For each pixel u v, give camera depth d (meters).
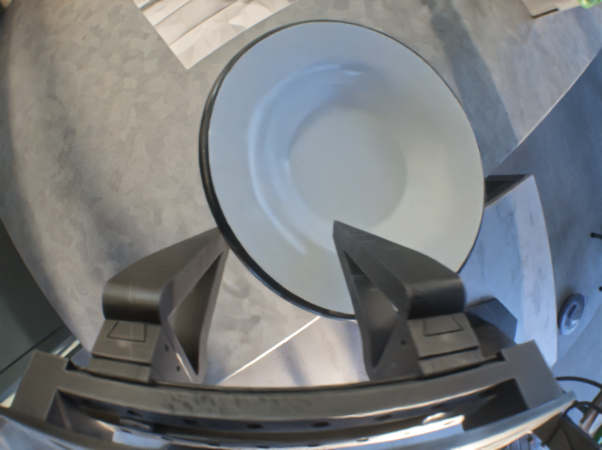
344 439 0.068
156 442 0.393
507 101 0.235
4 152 0.198
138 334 0.067
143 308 0.069
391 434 0.070
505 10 0.222
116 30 0.197
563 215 1.246
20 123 0.197
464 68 0.228
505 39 0.227
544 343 0.440
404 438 0.432
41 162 0.206
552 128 1.174
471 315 0.396
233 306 0.238
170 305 0.076
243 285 0.236
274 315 0.241
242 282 0.236
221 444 0.068
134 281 0.073
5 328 0.221
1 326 0.216
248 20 0.208
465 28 0.222
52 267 0.219
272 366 0.387
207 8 0.203
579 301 1.265
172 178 0.221
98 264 0.223
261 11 0.208
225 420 0.053
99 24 0.193
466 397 0.057
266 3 0.207
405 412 0.056
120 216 0.220
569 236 1.270
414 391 0.057
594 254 1.323
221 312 0.237
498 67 0.230
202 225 0.227
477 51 0.226
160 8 0.198
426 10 0.217
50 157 0.206
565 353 1.410
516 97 0.236
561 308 1.311
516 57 0.230
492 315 0.401
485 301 0.404
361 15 0.215
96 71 0.201
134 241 0.224
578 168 1.224
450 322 0.072
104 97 0.205
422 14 0.218
